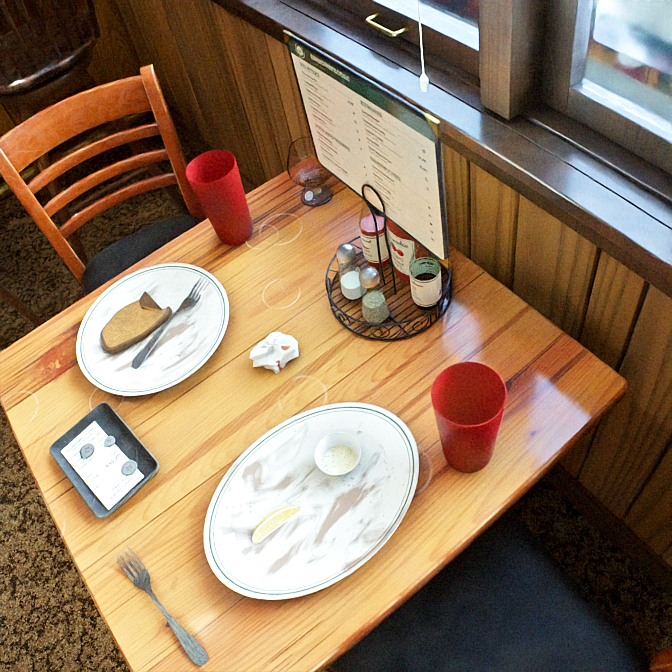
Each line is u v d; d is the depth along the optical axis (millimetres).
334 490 830
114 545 813
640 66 2676
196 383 966
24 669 1380
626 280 910
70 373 1001
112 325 1027
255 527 797
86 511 847
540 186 853
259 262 1111
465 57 991
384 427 866
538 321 975
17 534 1606
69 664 1384
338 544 782
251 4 1271
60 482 879
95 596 770
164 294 1077
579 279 1004
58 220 2400
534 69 888
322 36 1148
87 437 917
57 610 1469
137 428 926
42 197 2515
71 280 2191
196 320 1034
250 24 1465
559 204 842
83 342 1011
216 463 879
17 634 1435
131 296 1074
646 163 839
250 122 1876
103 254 1576
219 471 871
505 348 951
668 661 830
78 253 2091
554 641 927
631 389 1055
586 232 898
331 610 740
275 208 1193
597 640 921
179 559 795
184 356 985
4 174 1336
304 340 997
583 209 808
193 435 910
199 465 879
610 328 1009
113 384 954
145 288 1081
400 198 814
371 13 1127
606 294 968
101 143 1465
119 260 1550
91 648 1406
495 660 920
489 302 1007
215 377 970
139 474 872
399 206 830
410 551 777
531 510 1532
